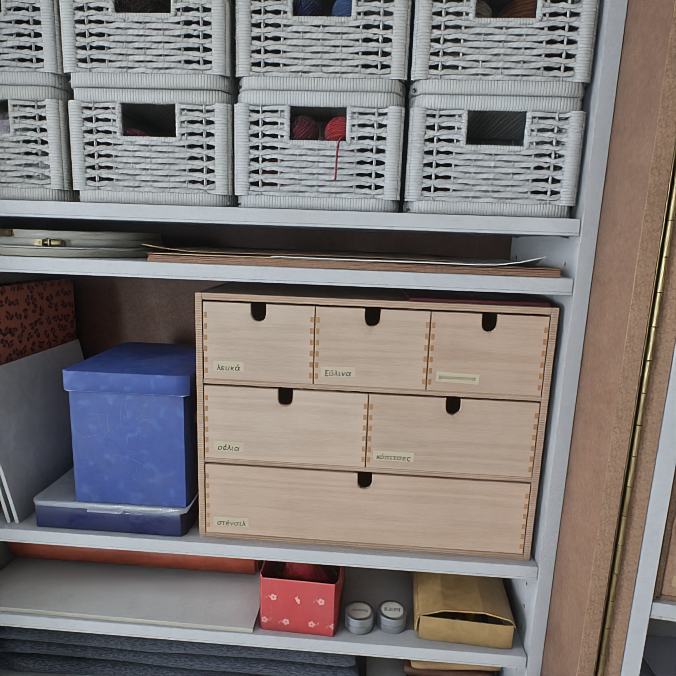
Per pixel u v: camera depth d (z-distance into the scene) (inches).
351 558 25.54
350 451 24.99
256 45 21.75
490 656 26.07
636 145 18.94
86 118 23.82
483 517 25.19
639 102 18.87
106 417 25.39
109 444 25.66
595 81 21.11
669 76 17.31
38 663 29.64
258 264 23.33
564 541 23.82
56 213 23.22
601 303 21.18
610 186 20.88
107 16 21.70
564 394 23.19
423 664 29.34
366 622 26.87
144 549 26.21
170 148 22.72
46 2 21.87
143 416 25.28
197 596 29.06
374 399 24.41
